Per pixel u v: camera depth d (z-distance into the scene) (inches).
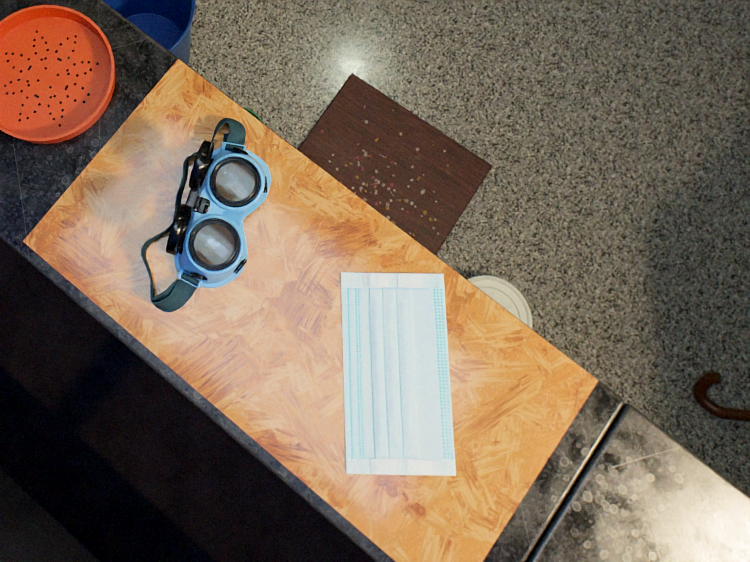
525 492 26.78
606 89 67.22
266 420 27.51
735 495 26.74
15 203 29.78
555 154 65.80
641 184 65.02
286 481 27.09
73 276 28.93
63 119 30.57
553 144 66.02
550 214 64.48
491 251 63.77
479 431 27.31
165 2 66.48
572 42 68.38
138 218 29.45
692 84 67.21
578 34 68.57
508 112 66.82
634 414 27.47
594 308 62.47
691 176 65.13
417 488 26.86
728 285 62.77
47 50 31.39
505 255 63.67
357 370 27.88
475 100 67.14
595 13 69.06
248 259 28.99
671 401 60.55
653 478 26.92
